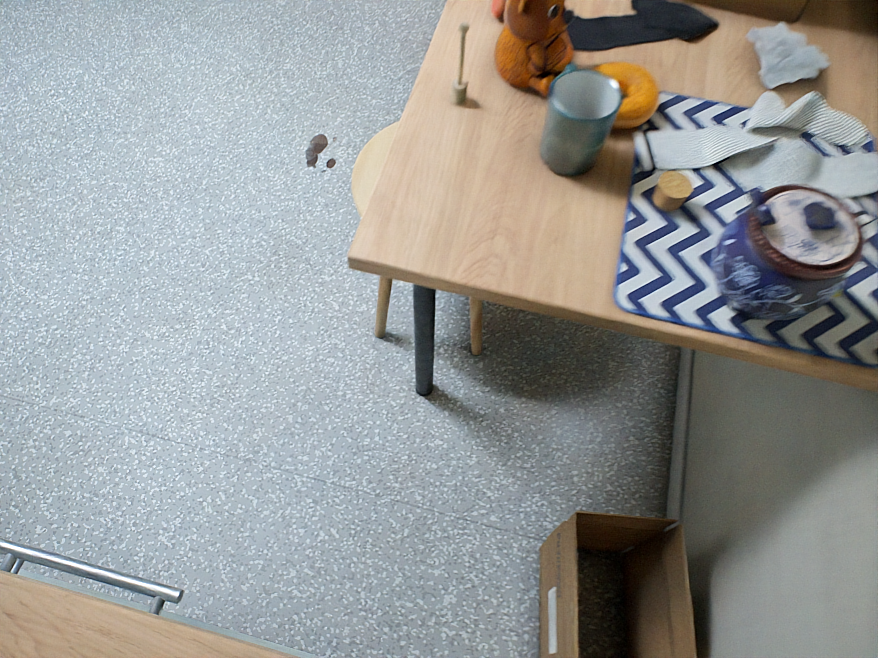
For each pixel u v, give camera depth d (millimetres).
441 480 1347
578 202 759
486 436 1394
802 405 888
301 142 1779
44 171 1710
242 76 1894
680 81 858
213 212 1660
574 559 966
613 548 1252
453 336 1507
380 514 1312
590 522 1055
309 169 1735
